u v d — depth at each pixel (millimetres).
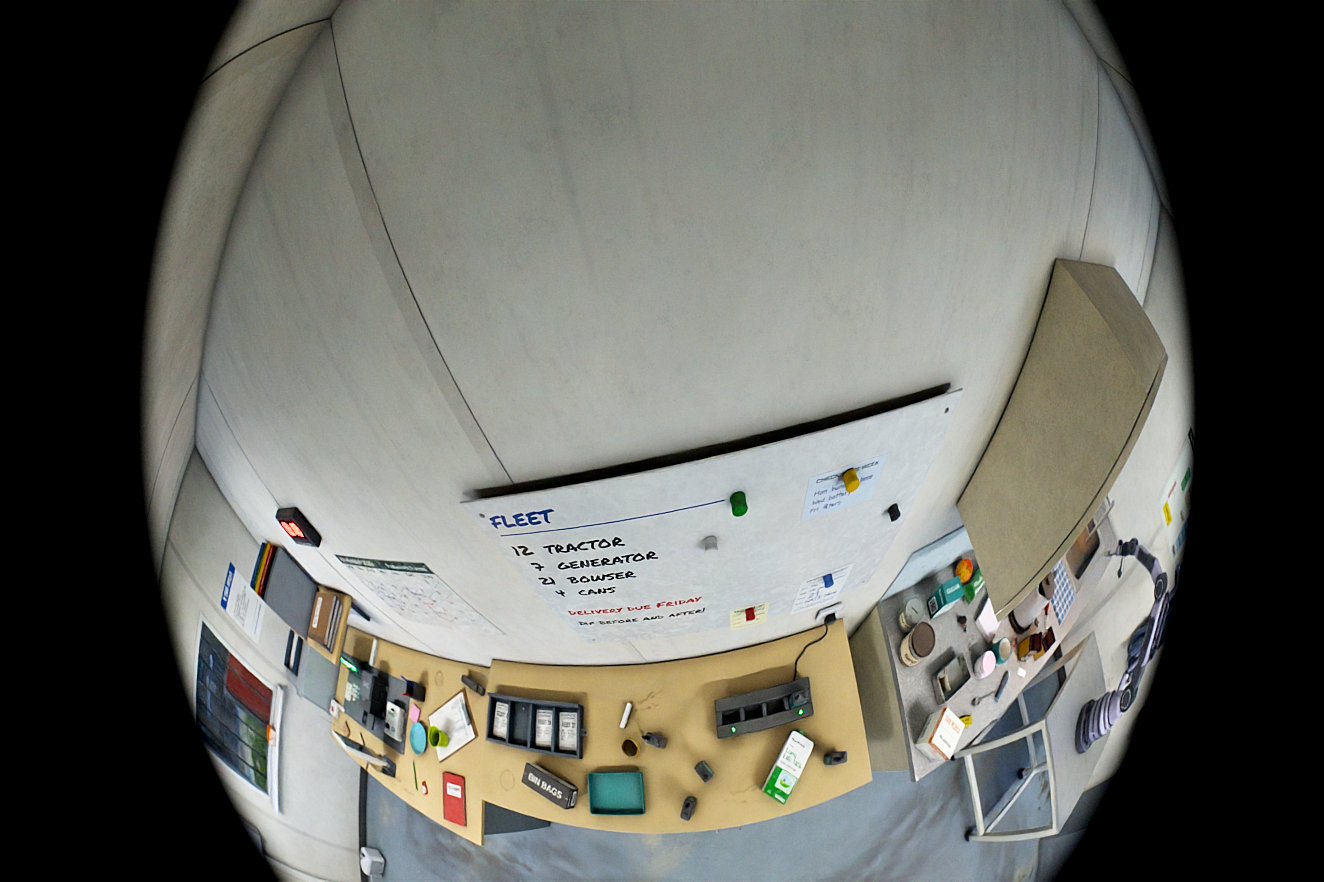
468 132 220
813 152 251
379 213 236
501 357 356
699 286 327
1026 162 201
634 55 205
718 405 417
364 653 1333
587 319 339
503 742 945
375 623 1185
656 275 318
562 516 490
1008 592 433
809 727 866
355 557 697
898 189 263
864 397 425
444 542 597
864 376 403
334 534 628
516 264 298
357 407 376
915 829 844
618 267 310
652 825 767
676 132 244
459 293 306
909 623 885
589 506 477
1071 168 166
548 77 207
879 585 925
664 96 226
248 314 226
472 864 1057
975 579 866
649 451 457
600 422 422
